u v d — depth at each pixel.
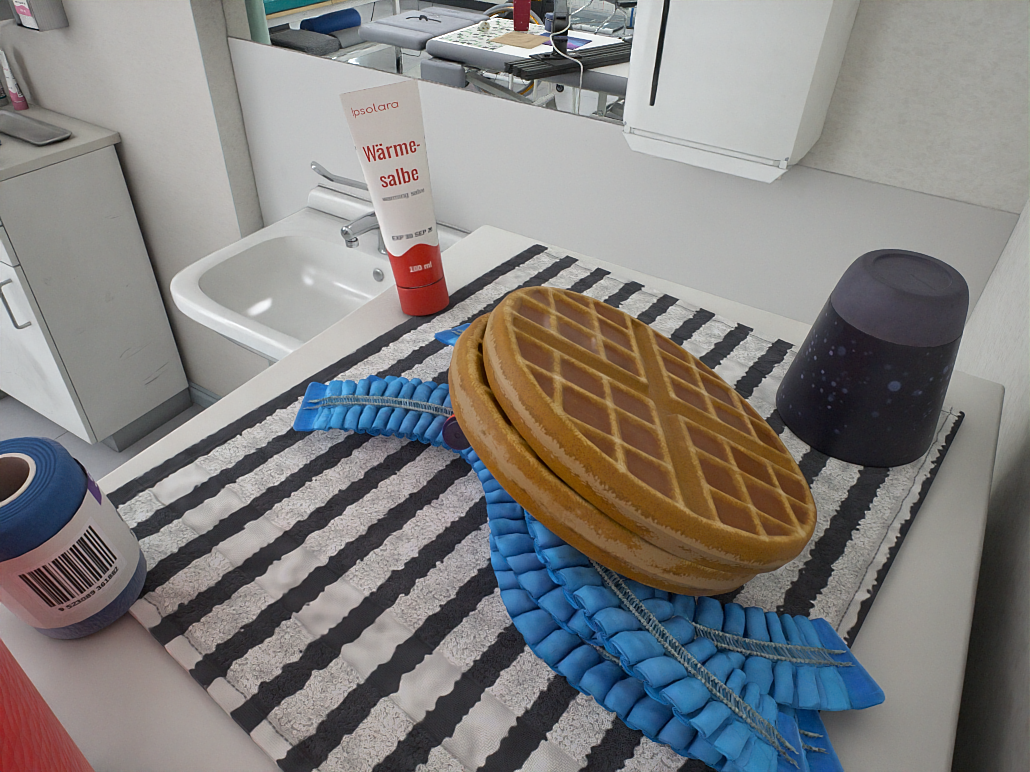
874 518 0.383
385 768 0.277
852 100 1.039
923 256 0.398
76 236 1.894
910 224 1.075
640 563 0.278
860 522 0.381
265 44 1.572
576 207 1.364
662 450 0.299
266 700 0.297
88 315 2.000
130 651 0.316
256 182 1.819
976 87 0.955
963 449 0.434
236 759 0.282
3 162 1.720
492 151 1.399
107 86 1.819
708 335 0.512
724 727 0.258
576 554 0.302
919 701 0.309
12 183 1.718
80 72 1.849
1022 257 0.830
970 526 0.386
